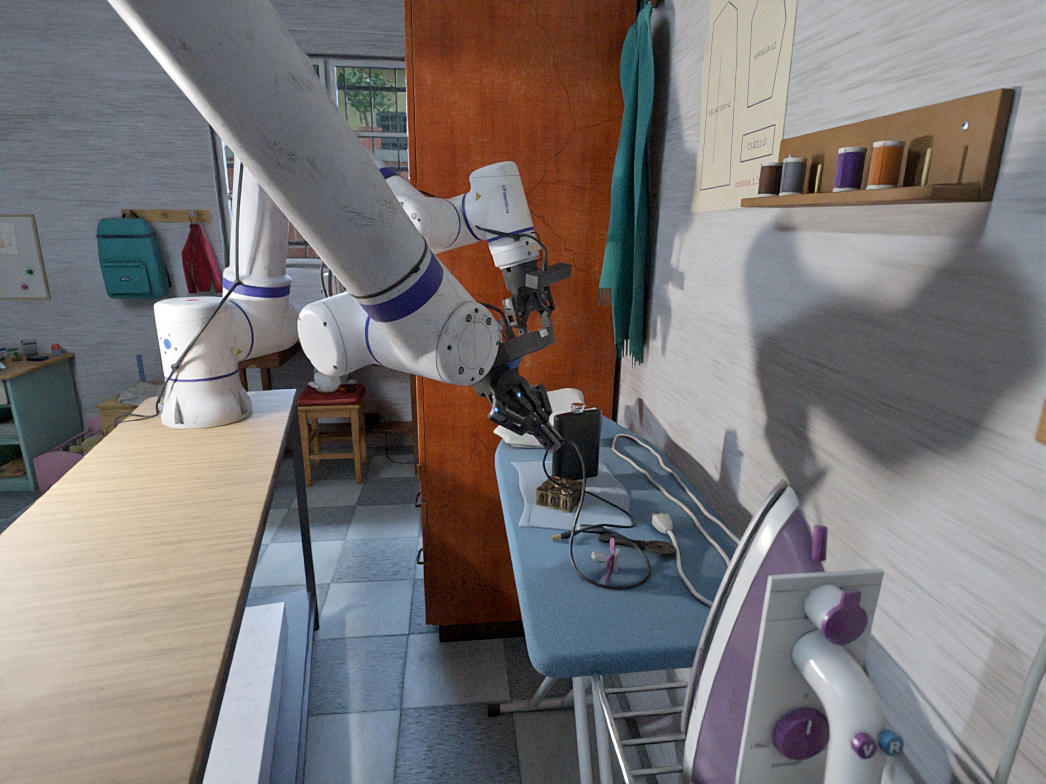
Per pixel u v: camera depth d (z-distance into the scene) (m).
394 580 2.123
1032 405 0.461
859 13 0.648
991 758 0.500
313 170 0.493
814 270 0.743
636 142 1.250
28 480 2.729
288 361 3.171
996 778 0.380
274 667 1.365
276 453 1.198
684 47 1.137
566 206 1.469
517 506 0.900
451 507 1.665
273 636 1.466
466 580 1.738
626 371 1.567
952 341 0.537
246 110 0.450
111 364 3.064
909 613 0.593
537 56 1.365
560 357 1.578
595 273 1.525
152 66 2.709
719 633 0.440
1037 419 0.457
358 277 0.573
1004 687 0.488
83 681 0.600
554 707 1.559
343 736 1.474
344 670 1.692
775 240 0.832
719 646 0.438
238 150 0.481
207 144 2.829
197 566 0.805
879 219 0.626
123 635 0.669
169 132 2.795
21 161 2.752
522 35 1.348
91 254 2.903
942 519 0.551
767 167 0.756
